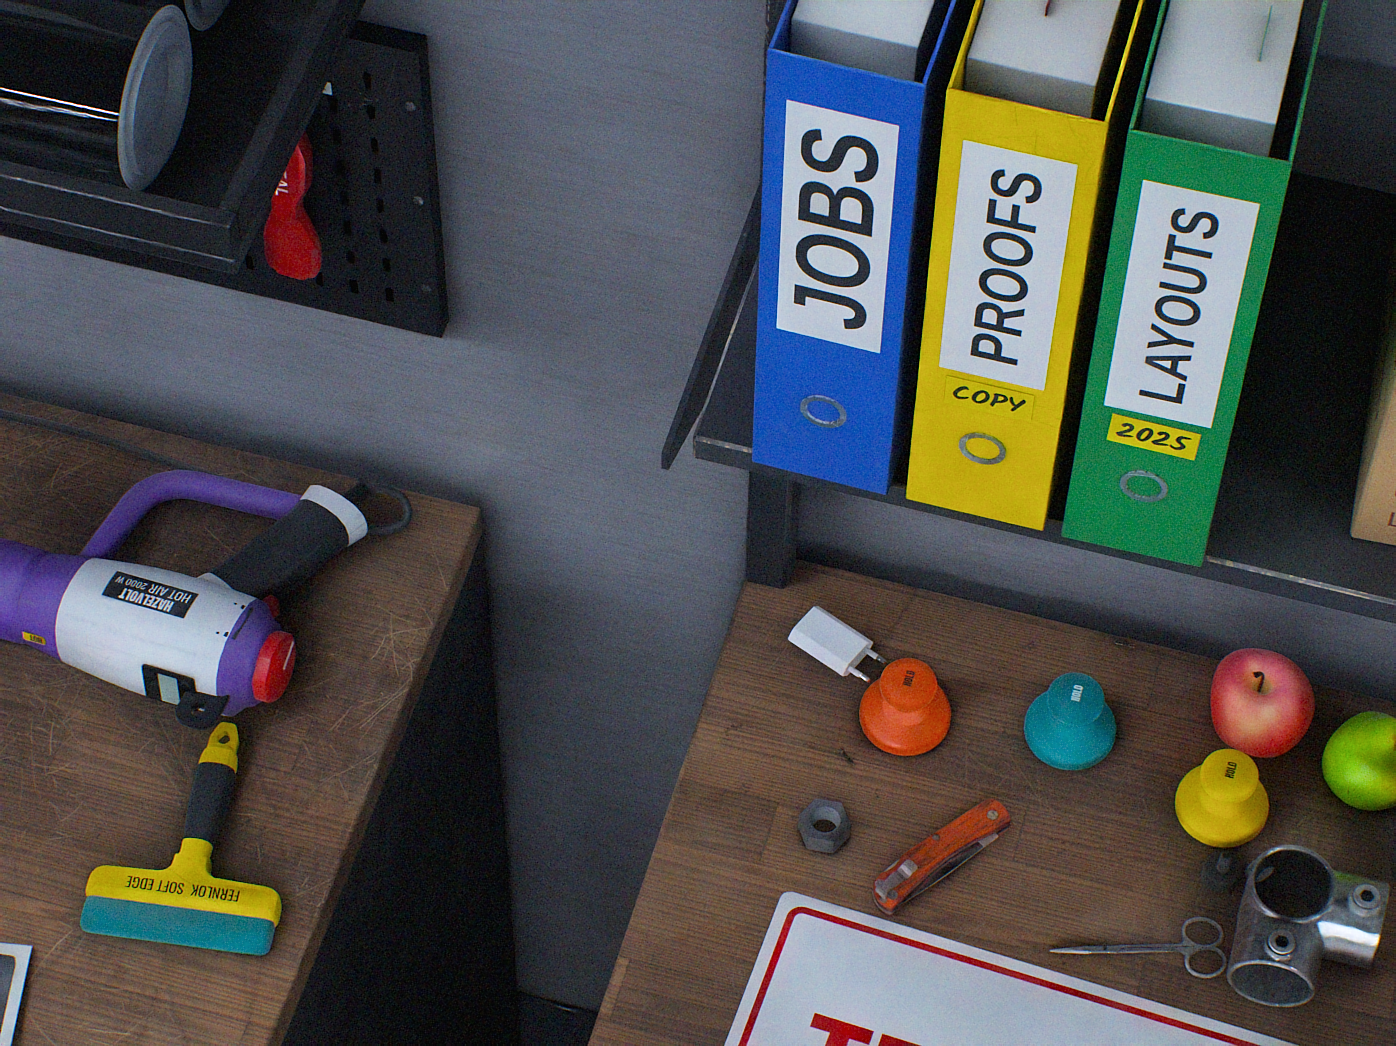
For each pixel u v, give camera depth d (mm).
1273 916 2175
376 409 2437
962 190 1604
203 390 2479
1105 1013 2197
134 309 2422
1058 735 2295
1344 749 2258
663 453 1855
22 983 2236
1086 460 1742
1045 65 1573
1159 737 2317
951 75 1559
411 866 2523
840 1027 2189
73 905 2281
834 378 1747
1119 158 1690
